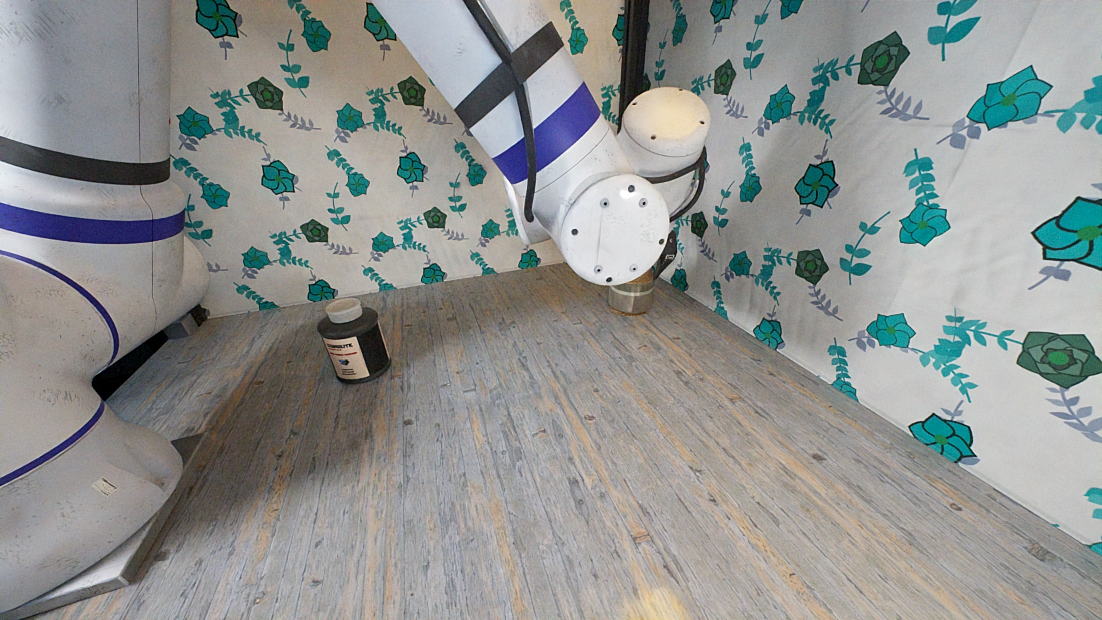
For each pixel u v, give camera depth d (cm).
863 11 44.4
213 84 65.4
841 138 49.3
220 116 67.6
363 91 72.9
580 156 28.7
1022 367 37.6
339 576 35.4
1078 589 32.7
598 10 80.0
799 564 35.2
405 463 46.6
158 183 40.8
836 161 50.4
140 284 42.2
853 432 48.9
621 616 32.0
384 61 71.9
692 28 69.5
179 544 38.5
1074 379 34.6
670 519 39.3
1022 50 33.8
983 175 37.6
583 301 84.2
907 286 45.5
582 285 91.8
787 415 51.9
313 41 67.2
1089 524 35.4
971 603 32.1
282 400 57.7
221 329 77.7
